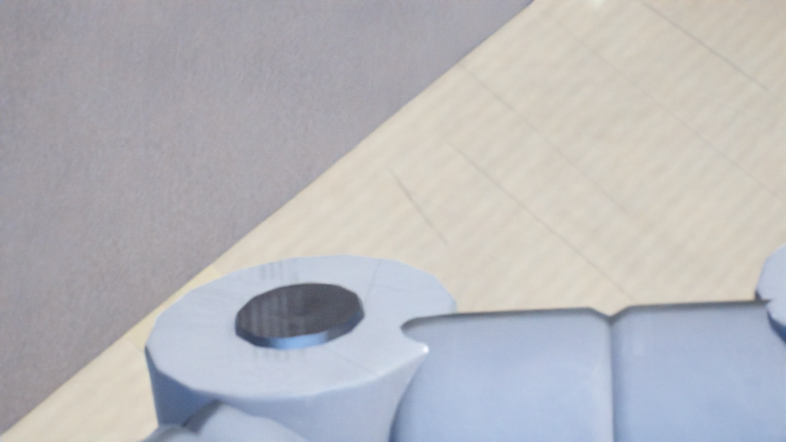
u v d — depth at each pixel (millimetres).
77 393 665
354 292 93
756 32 881
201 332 92
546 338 87
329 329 89
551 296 747
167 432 84
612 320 88
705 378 85
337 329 90
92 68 582
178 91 632
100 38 578
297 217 741
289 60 687
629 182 798
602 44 849
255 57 665
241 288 96
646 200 794
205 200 685
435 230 754
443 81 809
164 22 604
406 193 763
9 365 627
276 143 710
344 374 86
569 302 748
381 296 93
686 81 847
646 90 837
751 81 858
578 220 777
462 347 87
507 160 789
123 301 671
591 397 85
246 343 90
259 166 708
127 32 589
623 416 85
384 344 88
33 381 645
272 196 729
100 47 580
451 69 815
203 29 626
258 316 91
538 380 86
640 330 87
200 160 668
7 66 545
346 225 744
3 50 540
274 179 723
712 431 84
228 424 85
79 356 664
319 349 89
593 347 86
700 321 87
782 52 876
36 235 602
